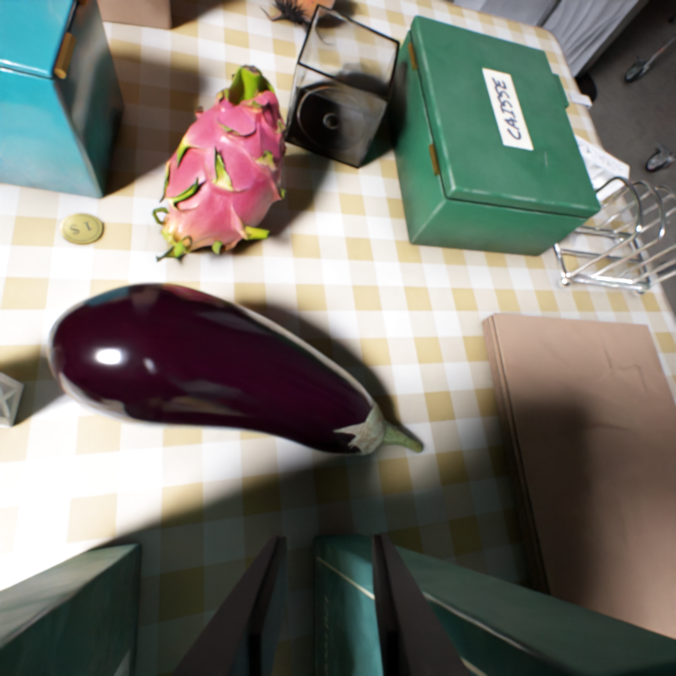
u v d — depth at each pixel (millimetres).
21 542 215
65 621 116
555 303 394
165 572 228
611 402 345
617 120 2006
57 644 110
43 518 221
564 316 392
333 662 195
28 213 276
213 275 300
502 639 85
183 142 249
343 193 364
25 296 257
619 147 1925
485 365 344
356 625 169
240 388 196
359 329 320
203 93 357
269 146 259
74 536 222
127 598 191
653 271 389
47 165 262
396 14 486
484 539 290
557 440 315
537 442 309
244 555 243
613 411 342
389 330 328
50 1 221
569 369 344
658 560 303
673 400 367
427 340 335
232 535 244
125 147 316
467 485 301
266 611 72
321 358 237
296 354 219
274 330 218
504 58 377
